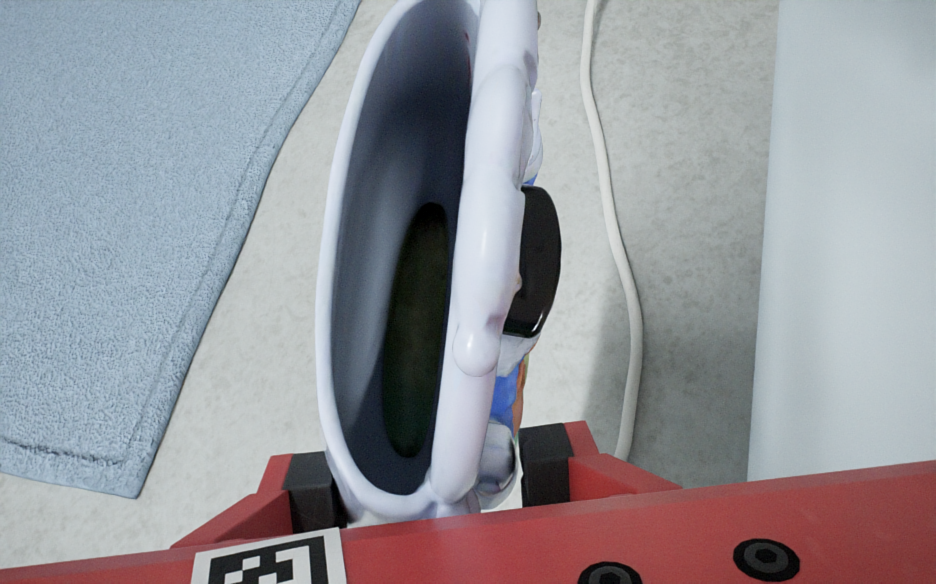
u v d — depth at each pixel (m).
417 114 0.221
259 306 0.480
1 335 0.505
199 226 0.520
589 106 0.502
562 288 0.440
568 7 0.569
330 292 0.152
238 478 0.419
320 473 0.158
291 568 0.111
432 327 0.246
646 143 0.484
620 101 0.508
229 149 0.556
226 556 0.115
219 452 0.430
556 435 0.164
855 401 0.274
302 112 0.569
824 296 0.298
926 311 0.286
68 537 0.421
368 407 0.223
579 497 0.154
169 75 0.621
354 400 0.218
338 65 0.589
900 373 0.276
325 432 0.145
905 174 0.319
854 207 0.316
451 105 0.218
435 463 0.131
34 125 0.623
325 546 0.115
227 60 0.616
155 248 0.520
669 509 0.117
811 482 0.120
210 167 0.550
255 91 0.586
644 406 0.392
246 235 0.514
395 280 0.242
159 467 0.433
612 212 0.453
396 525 0.121
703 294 0.419
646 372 0.402
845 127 0.338
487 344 0.112
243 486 0.416
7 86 0.662
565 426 0.167
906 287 0.293
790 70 0.363
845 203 0.318
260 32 0.626
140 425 0.444
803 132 0.342
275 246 0.504
